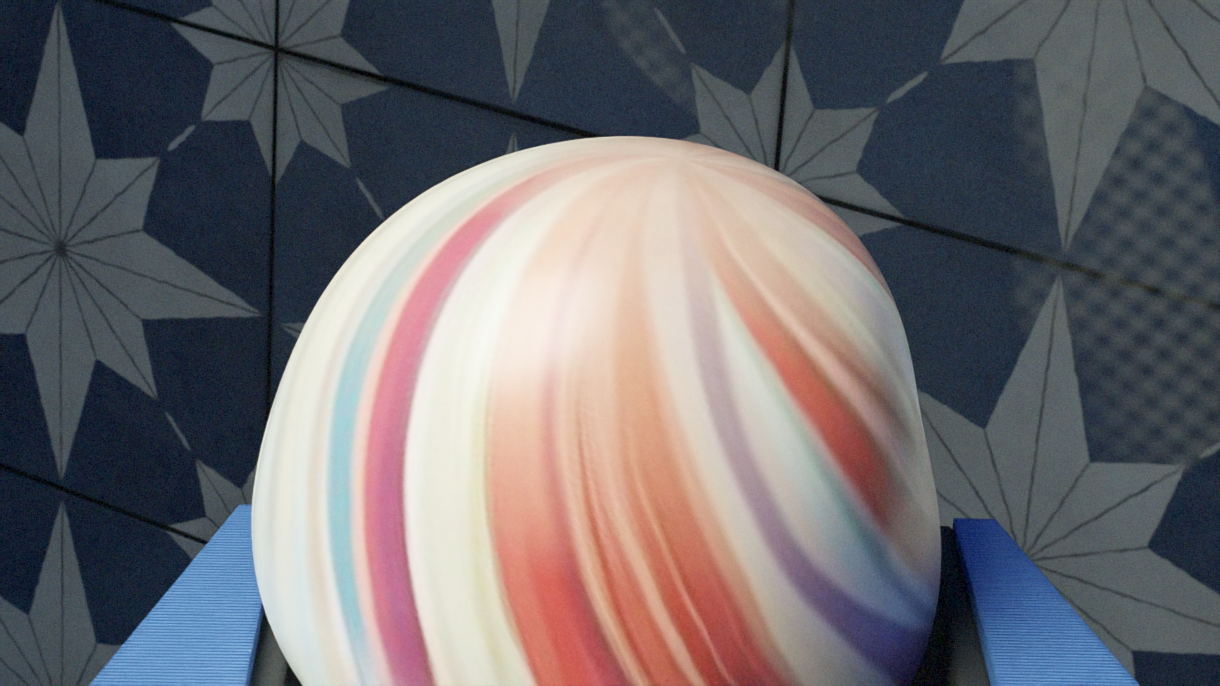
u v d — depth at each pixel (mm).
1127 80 1318
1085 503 1392
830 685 176
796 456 167
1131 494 1378
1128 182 1332
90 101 1662
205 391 1679
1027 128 1352
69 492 1765
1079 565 1404
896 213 1402
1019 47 1342
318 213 1596
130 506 1739
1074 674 184
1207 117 1303
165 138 1640
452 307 167
